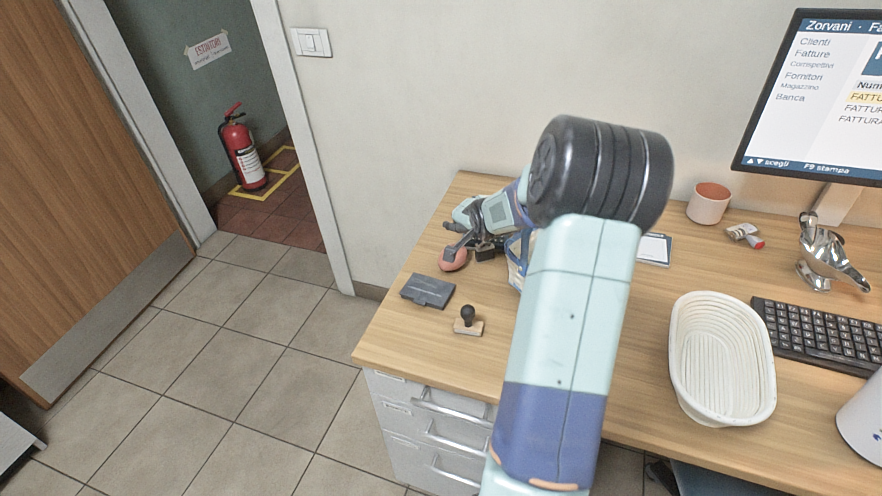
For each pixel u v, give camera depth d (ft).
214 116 8.389
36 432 5.408
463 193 4.281
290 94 4.682
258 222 8.180
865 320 2.929
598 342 1.250
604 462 4.696
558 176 1.193
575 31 3.413
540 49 3.583
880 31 2.445
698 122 3.519
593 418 1.261
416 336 3.088
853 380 2.633
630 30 3.282
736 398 2.560
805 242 3.239
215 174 8.657
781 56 2.669
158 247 6.818
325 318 6.400
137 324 6.566
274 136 9.982
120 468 5.010
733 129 3.463
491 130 4.189
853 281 2.837
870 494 2.197
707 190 3.763
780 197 3.664
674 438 2.461
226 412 5.425
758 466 2.326
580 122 1.232
